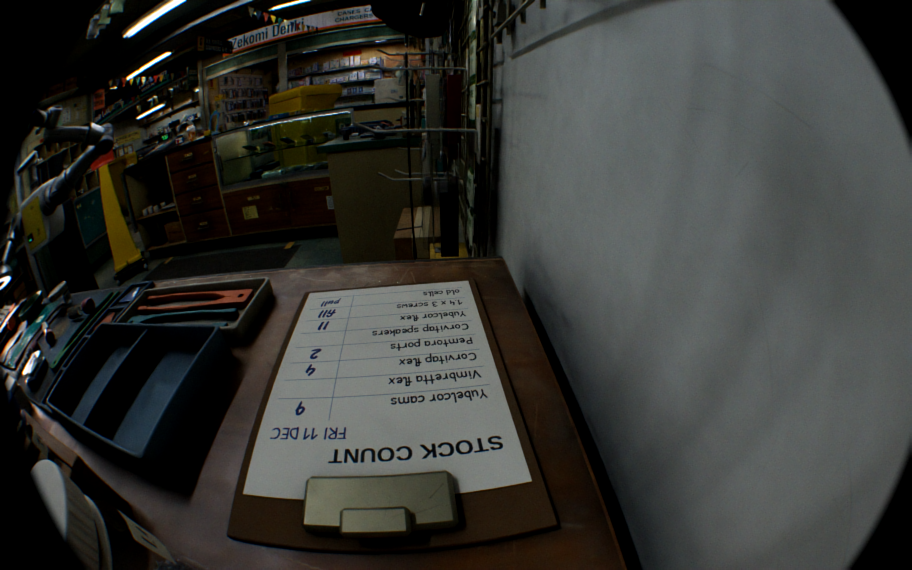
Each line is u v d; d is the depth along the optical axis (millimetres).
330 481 101
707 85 64
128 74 1889
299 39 3413
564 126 172
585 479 111
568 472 115
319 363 160
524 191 268
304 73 5836
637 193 112
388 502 97
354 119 1872
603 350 148
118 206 1565
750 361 63
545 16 165
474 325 190
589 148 146
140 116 4397
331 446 119
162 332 149
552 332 221
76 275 777
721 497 64
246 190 2002
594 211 150
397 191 1283
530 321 199
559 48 157
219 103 3772
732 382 69
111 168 3454
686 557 71
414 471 113
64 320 165
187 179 1845
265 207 2101
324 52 5657
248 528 82
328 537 87
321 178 2056
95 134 511
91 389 112
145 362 141
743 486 57
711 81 62
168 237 2113
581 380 174
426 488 102
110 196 1467
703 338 82
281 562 77
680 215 89
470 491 106
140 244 2490
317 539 85
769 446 52
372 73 6121
